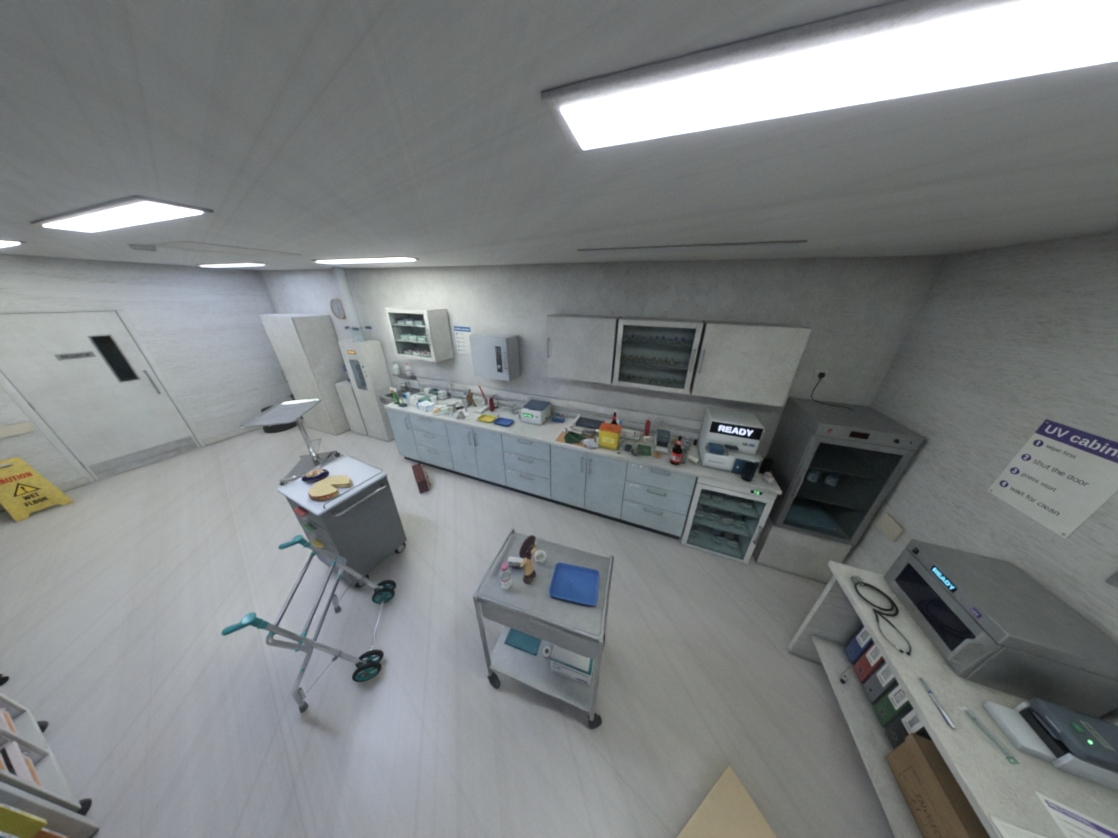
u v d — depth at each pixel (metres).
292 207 0.964
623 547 2.507
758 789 1.285
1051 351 1.177
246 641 1.789
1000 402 1.322
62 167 0.672
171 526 2.638
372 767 1.324
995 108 0.408
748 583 2.211
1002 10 0.257
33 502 2.731
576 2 0.271
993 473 1.307
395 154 0.578
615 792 1.270
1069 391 1.108
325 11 0.284
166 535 2.542
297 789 1.262
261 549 2.422
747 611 2.013
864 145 0.511
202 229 1.355
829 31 0.284
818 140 0.498
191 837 1.148
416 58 0.339
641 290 2.388
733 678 1.658
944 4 0.256
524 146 0.537
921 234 1.184
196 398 3.844
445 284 3.095
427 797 1.248
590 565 1.455
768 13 0.278
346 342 3.653
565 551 1.532
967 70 0.323
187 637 1.804
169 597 2.034
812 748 1.405
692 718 1.497
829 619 1.579
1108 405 1.009
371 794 1.253
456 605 2.017
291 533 2.587
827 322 2.016
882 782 1.156
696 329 2.057
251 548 2.430
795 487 1.998
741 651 1.785
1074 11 0.256
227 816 1.195
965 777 0.810
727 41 0.309
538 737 1.423
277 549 2.425
